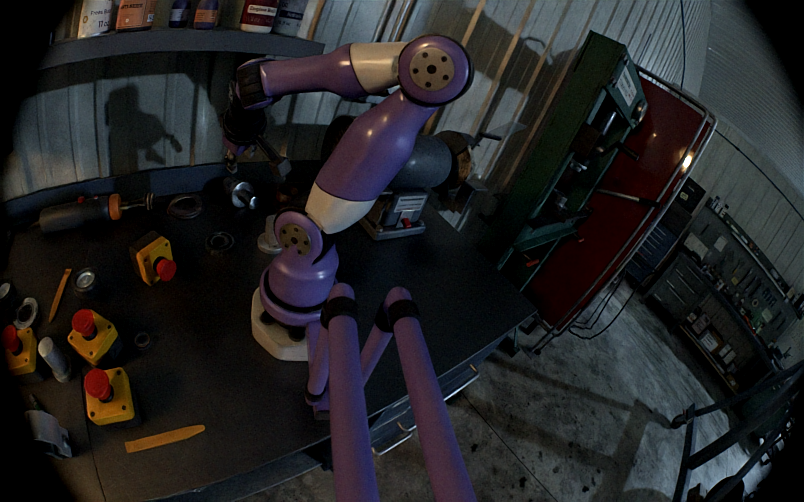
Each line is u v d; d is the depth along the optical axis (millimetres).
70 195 383
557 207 1175
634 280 3808
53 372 197
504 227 1062
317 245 336
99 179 429
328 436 364
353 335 172
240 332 432
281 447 326
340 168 284
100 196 418
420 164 667
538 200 952
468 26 819
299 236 330
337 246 682
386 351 515
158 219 521
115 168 478
